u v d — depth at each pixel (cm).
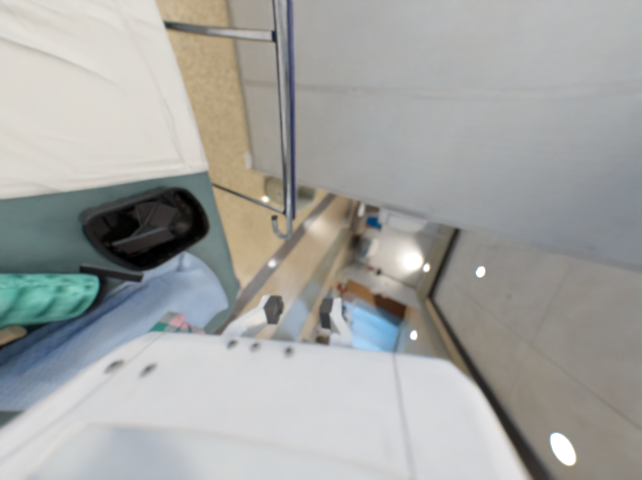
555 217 84.9
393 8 78.8
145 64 37.0
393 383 8.3
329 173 125.5
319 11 90.2
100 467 7.5
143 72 37.1
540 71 70.0
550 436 212.1
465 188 93.9
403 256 756.7
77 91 32.2
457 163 90.8
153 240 43.1
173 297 53.9
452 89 80.5
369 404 7.7
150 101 38.8
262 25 104.3
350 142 109.6
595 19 63.3
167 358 10.5
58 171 32.8
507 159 82.7
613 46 63.9
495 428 7.1
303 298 384.8
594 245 84.3
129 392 9.3
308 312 453.4
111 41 33.6
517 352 270.3
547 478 198.3
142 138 39.3
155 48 37.4
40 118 30.5
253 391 8.5
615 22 62.6
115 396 9.2
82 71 32.1
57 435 8.4
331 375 8.8
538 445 220.0
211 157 123.4
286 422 7.5
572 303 227.6
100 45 32.9
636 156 70.6
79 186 34.9
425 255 728.0
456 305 483.8
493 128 80.3
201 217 49.7
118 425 8.4
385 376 8.6
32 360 34.8
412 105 88.6
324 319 13.8
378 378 8.5
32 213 32.6
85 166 34.7
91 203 36.7
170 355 10.6
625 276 197.6
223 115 121.9
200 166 50.0
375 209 410.3
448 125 86.0
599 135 71.1
